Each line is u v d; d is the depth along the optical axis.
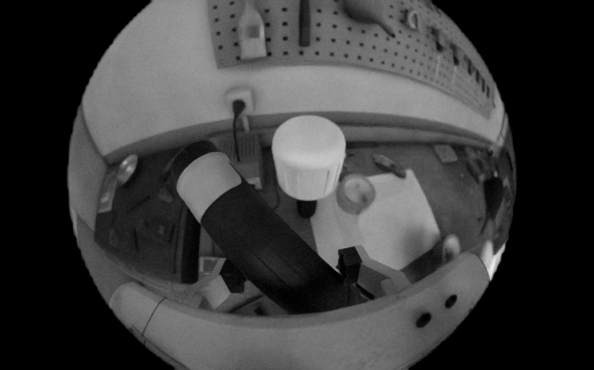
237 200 0.081
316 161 0.205
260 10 0.226
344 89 0.449
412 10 0.143
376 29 0.259
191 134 0.523
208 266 0.344
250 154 0.445
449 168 0.538
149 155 0.524
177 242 0.345
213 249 0.383
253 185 0.448
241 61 0.332
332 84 0.435
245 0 0.176
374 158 0.559
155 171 0.471
